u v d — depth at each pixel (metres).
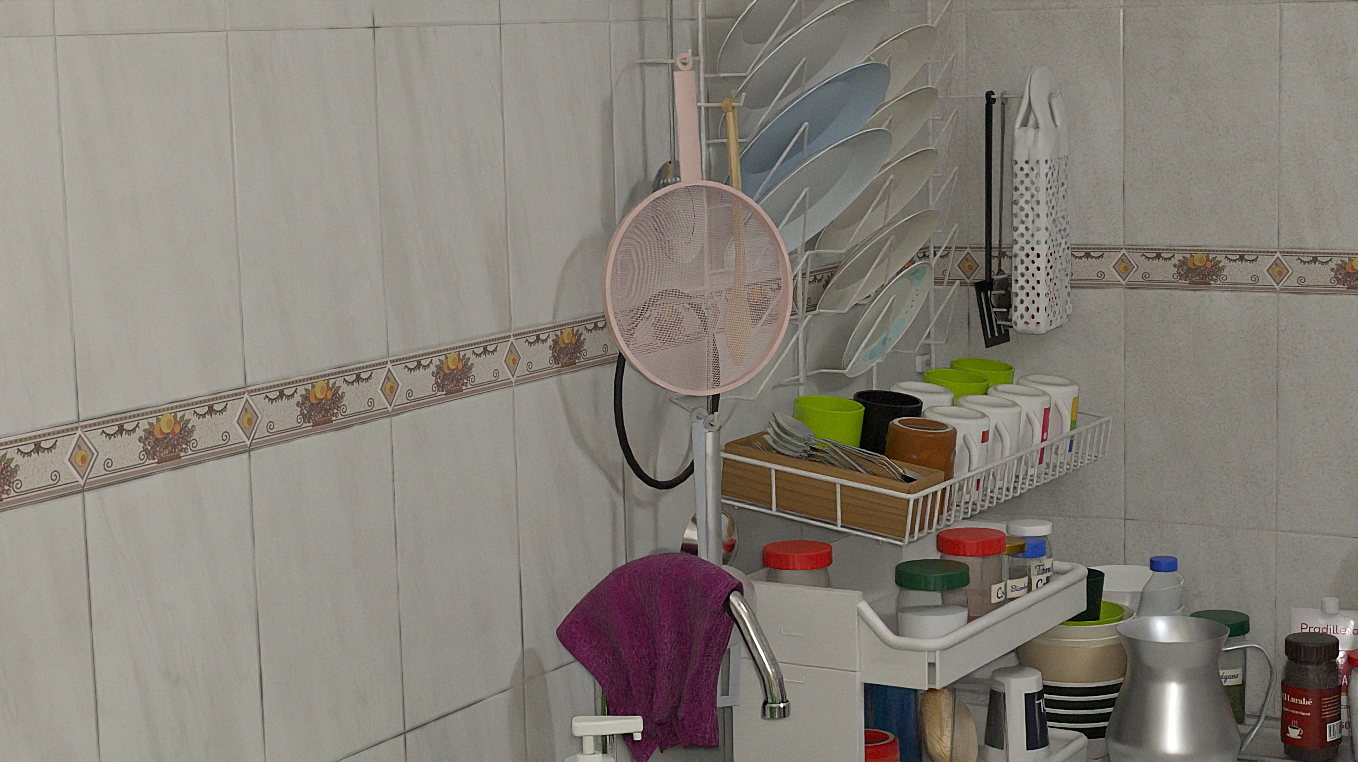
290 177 2.183
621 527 2.681
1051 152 3.119
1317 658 2.965
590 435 2.619
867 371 3.169
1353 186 3.055
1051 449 3.033
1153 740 2.837
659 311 2.593
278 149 2.167
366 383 2.289
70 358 1.965
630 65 2.650
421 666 2.383
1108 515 3.272
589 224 2.597
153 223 2.038
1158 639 2.939
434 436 2.383
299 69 2.186
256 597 2.171
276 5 2.155
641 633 2.451
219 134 2.101
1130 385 3.236
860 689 2.615
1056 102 3.165
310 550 2.232
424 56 2.340
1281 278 3.116
